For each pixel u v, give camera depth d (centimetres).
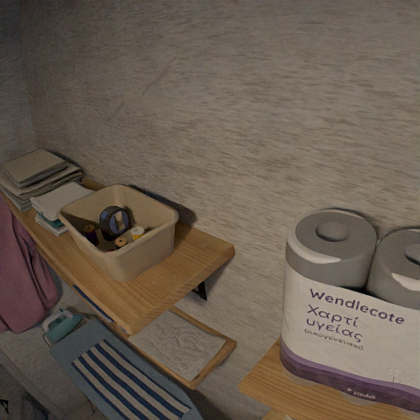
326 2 39.7
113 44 68.9
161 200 78.0
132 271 56.1
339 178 48.5
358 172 46.3
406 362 31.3
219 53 52.9
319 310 35.6
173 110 64.2
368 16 37.2
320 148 48.6
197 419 99.1
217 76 54.9
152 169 75.6
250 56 49.8
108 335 138.7
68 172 91.7
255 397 44.3
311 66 44.7
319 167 49.9
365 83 41.1
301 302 36.8
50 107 103.6
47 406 134.4
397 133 40.8
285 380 46.0
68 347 126.8
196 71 57.2
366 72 40.4
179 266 61.1
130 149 78.4
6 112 110.8
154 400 106.1
